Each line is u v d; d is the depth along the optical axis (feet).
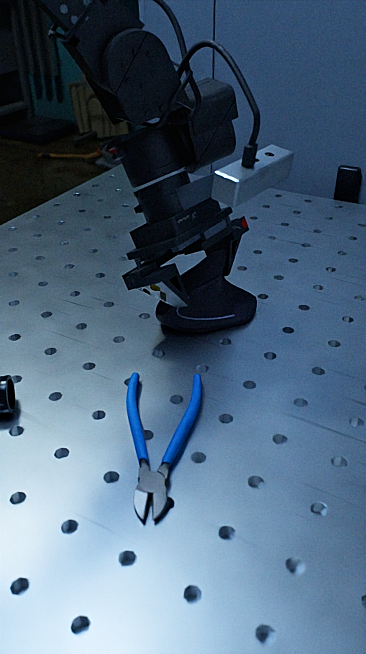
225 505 1.316
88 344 1.864
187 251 1.780
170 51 3.161
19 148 12.084
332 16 2.643
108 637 1.068
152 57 1.498
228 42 2.963
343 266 2.282
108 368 1.755
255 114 1.396
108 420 1.561
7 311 2.045
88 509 1.314
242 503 1.320
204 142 1.724
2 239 2.559
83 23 1.431
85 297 2.117
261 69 2.945
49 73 12.511
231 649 1.046
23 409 1.605
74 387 1.682
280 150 1.593
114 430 1.528
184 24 3.039
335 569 1.176
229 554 1.209
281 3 2.730
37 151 11.831
